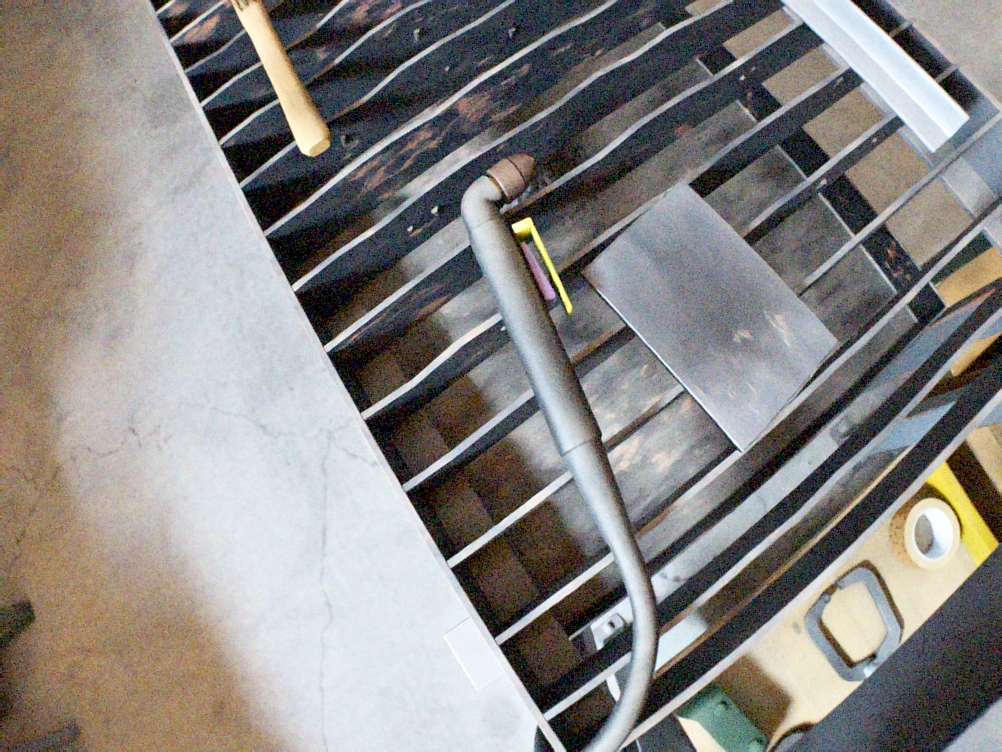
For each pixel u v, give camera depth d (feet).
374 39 1.474
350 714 3.561
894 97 1.240
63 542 4.046
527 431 1.963
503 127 2.221
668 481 1.877
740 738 2.439
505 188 1.216
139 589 3.894
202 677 3.708
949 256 1.170
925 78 1.170
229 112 1.556
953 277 2.776
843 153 1.233
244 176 1.563
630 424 1.177
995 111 1.240
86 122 4.970
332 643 3.673
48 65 5.260
